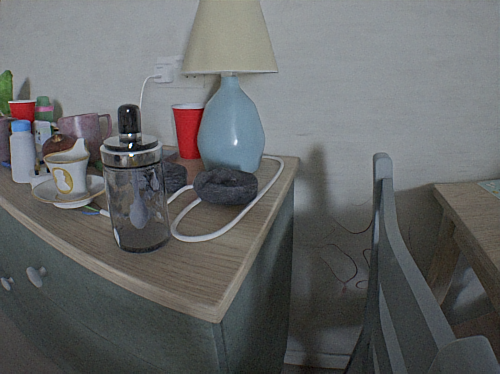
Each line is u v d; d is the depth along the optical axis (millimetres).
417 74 516
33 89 911
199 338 178
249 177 378
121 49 744
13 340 399
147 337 200
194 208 340
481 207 347
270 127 612
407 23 521
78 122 464
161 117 700
